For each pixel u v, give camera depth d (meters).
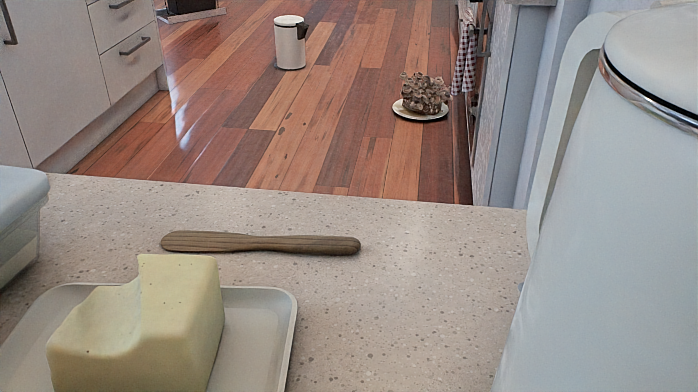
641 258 0.163
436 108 2.787
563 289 0.197
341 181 2.279
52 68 2.108
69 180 0.540
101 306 0.343
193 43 3.747
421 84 2.835
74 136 2.353
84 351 0.303
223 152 2.479
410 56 3.556
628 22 0.192
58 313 0.383
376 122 2.745
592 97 0.187
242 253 0.448
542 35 1.362
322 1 4.695
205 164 2.389
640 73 0.158
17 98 1.940
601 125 0.176
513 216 0.493
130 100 2.776
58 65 2.140
